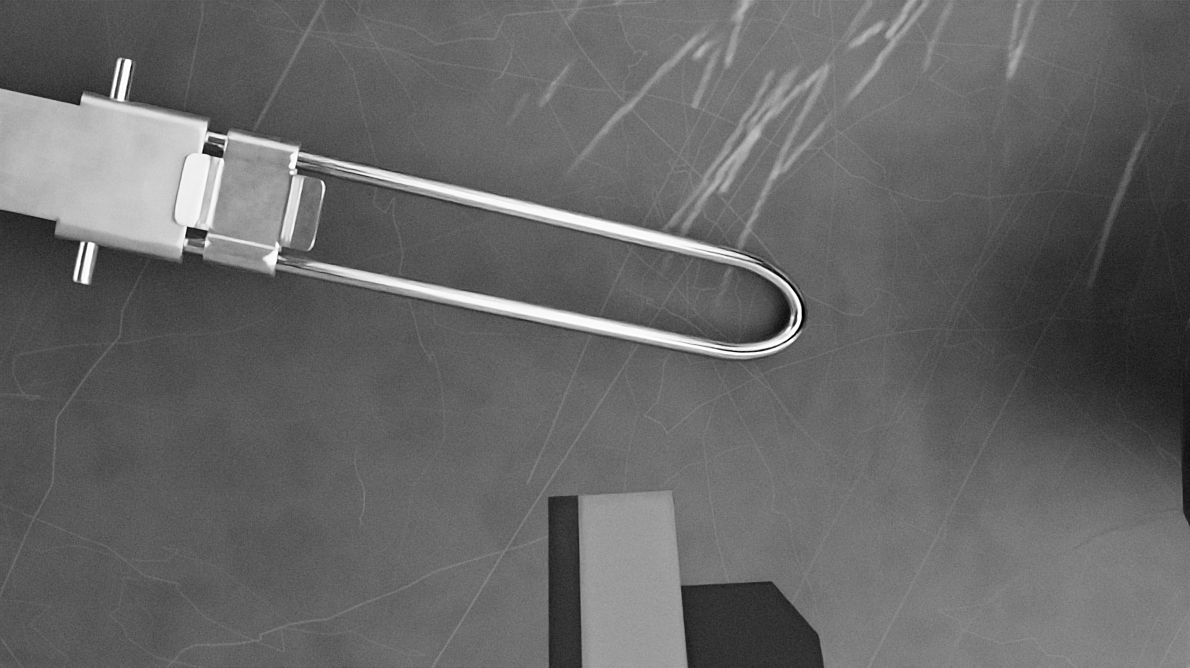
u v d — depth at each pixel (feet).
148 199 0.829
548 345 0.888
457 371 0.885
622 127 0.888
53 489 0.874
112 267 0.873
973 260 0.901
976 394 0.903
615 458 0.892
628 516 0.431
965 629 0.905
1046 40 0.900
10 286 0.870
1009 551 0.906
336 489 0.883
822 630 0.901
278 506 0.881
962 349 0.902
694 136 0.890
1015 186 0.901
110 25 0.870
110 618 0.877
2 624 0.874
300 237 0.828
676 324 0.892
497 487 0.888
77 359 0.873
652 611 0.406
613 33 0.886
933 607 0.904
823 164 0.895
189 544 0.879
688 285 0.892
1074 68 0.902
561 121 0.886
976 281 0.901
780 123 0.893
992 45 0.899
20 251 0.870
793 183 0.894
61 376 0.873
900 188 0.898
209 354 0.877
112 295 0.873
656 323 0.891
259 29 0.875
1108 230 0.905
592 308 0.889
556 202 0.886
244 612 0.881
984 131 0.900
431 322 0.884
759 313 0.894
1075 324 0.905
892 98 0.896
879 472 0.900
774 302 0.895
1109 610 0.910
